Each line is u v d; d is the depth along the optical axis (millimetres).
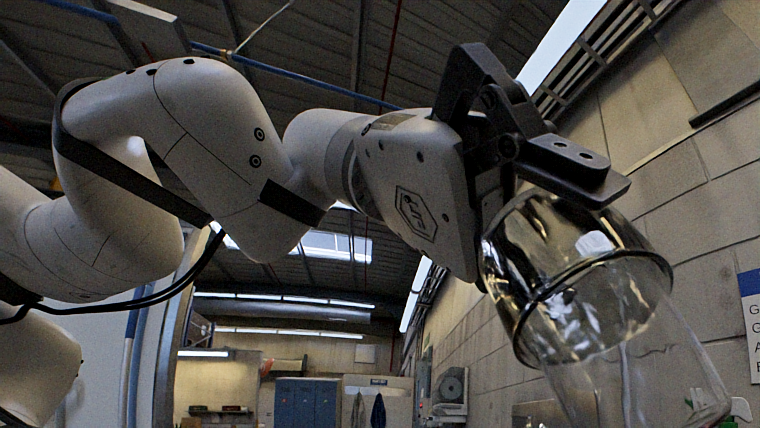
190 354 1990
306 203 107
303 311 4911
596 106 693
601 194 71
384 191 98
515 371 1205
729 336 466
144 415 288
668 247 561
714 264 470
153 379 305
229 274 3414
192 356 2177
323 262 4542
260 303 4064
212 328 2908
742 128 315
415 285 2432
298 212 107
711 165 412
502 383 1314
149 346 285
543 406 996
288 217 104
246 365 2966
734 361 462
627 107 569
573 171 69
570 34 369
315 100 1142
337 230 3678
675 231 537
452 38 964
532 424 962
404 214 112
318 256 4277
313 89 1005
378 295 6690
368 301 6477
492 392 1413
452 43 1015
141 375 274
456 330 2084
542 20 878
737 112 307
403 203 104
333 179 92
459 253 124
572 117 832
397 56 1010
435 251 136
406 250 4957
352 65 917
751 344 426
